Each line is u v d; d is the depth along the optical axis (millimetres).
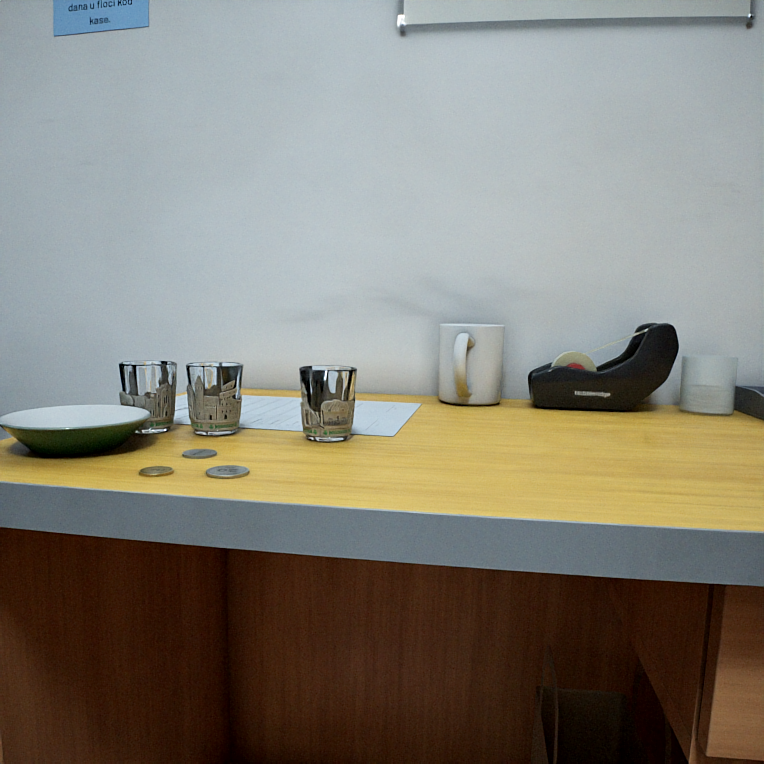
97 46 850
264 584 869
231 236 849
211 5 821
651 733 809
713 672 364
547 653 620
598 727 691
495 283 803
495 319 808
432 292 817
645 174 762
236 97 829
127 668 618
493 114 782
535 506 348
